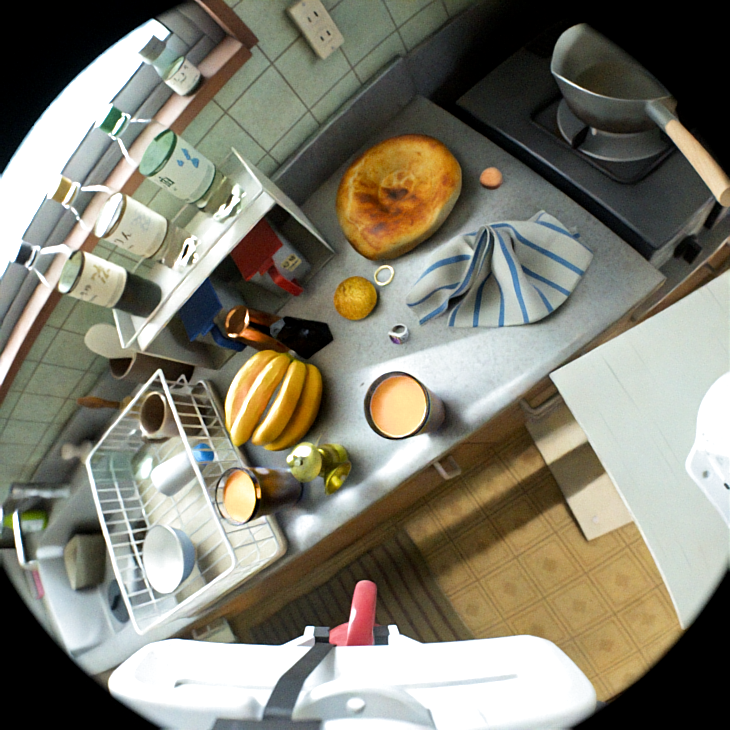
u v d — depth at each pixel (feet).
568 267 1.493
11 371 1.937
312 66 1.671
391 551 4.193
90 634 3.076
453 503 4.023
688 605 1.030
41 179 1.551
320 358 1.991
